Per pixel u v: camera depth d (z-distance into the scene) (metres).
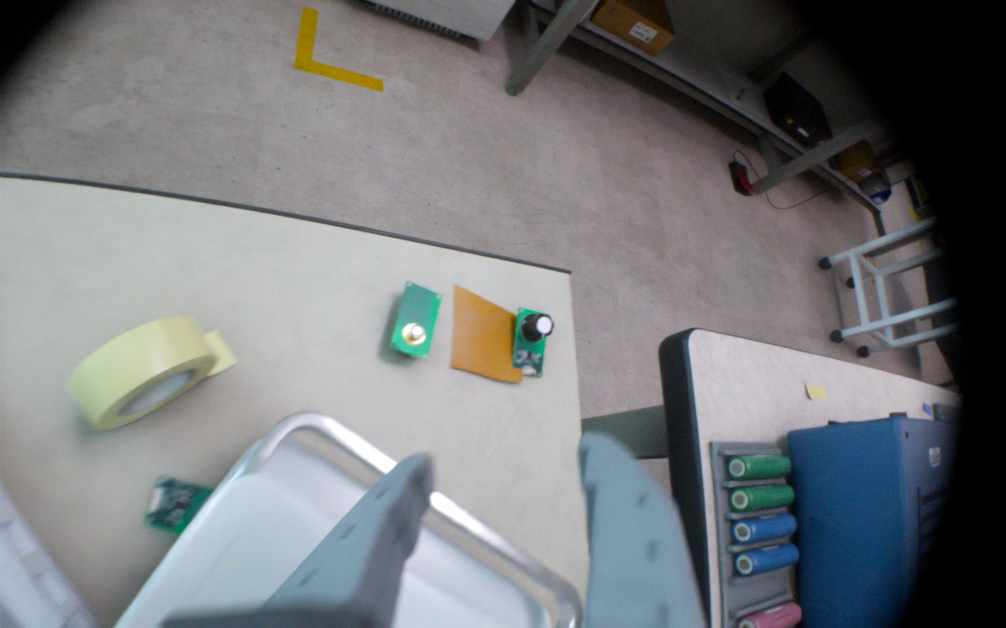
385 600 0.074
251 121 1.198
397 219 1.317
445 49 1.533
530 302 0.299
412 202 1.348
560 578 0.194
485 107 1.546
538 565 0.192
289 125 1.241
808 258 2.298
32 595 0.145
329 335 0.242
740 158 2.207
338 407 0.236
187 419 0.207
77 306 0.197
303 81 1.286
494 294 0.289
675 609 0.050
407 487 0.086
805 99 1.994
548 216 1.554
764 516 0.334
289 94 1.260
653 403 1.576
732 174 2.112
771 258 2.117
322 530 0.151
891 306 2.764
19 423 0.179
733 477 0.333
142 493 0.194
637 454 0.453
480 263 0.290
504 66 1.631
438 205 1.383
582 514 0.283
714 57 1.961
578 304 1.527
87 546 0.181
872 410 0.478
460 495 0.253
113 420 0.172
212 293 0.223
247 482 0.147
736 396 0.368
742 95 1.978
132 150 1.059
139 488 0.194
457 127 1.476
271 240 0.240
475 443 0.263
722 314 1.845
